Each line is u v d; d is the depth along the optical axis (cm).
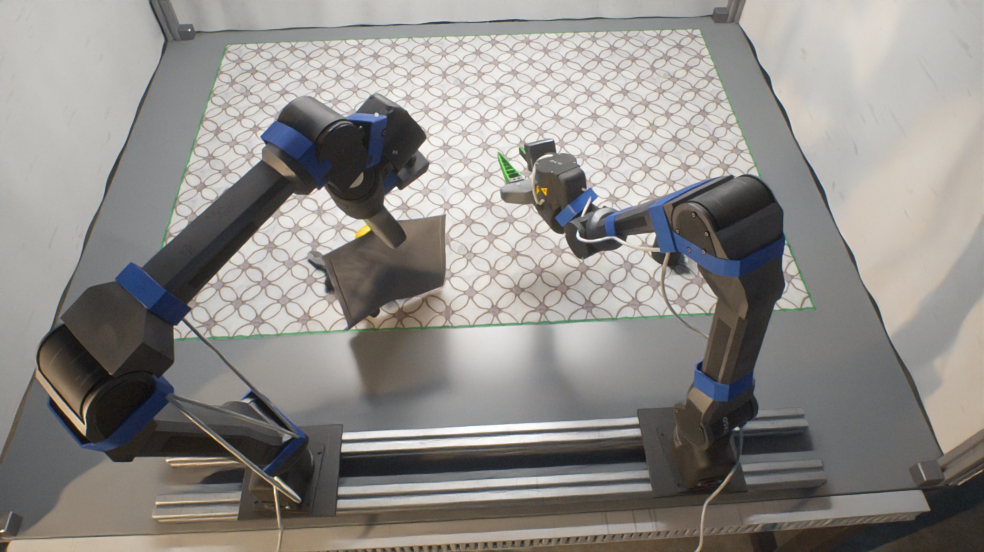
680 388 100.1
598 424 93.4
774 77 142.5
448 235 117.8
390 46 151.4
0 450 93.2
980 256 85.4
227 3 150.1
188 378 100.8
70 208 113.6
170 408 63.1
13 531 85.9
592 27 156.3
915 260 99.1
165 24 149.4
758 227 61.4
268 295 110.0
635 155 130.2
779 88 140.0
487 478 91.8
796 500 90.2
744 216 61.4
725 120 136.6
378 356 103.3
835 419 97.1
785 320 107.4
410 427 96.3
